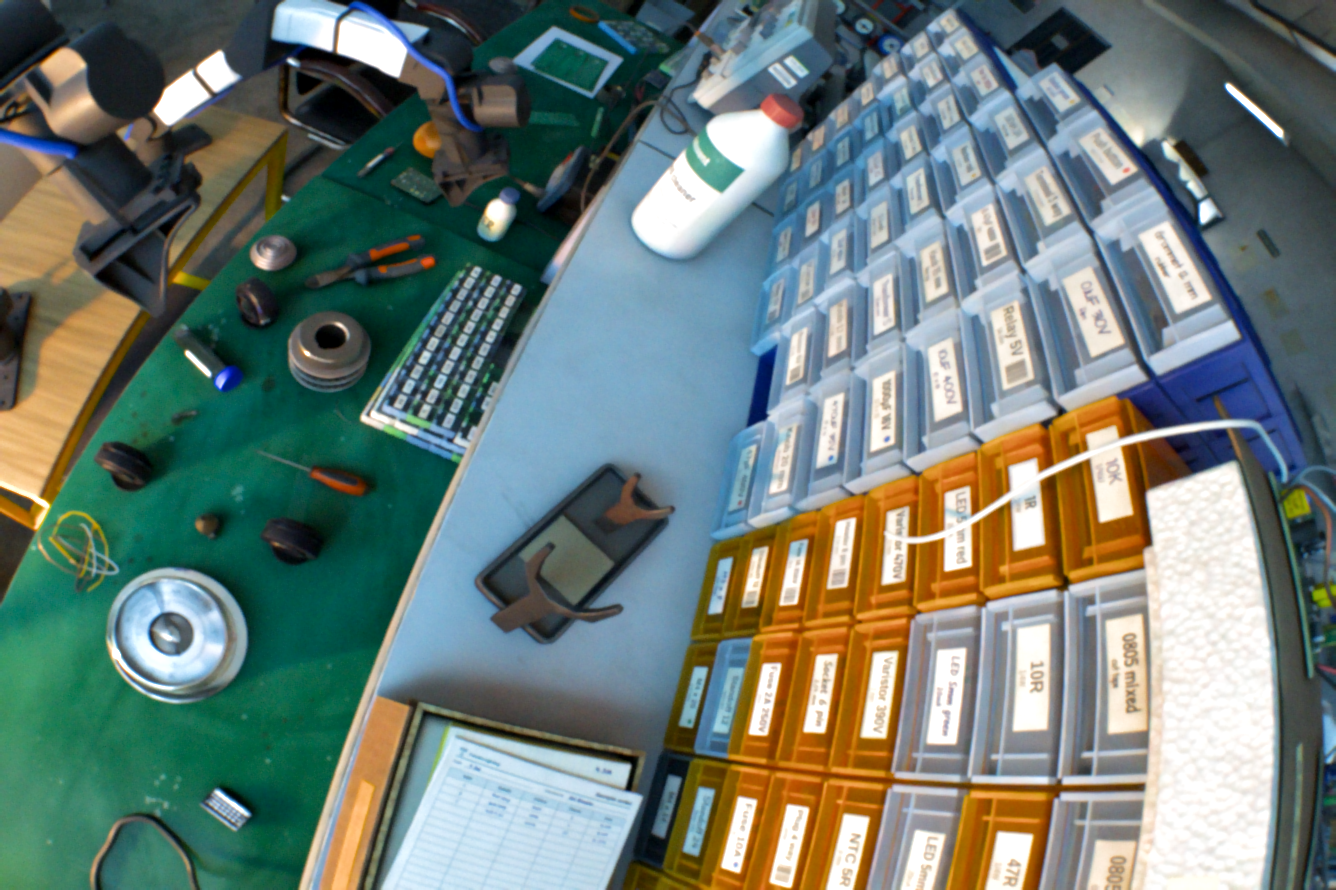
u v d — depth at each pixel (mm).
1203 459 262
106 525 530
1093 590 212
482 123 653
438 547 406
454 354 759
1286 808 89
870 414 433
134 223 307
